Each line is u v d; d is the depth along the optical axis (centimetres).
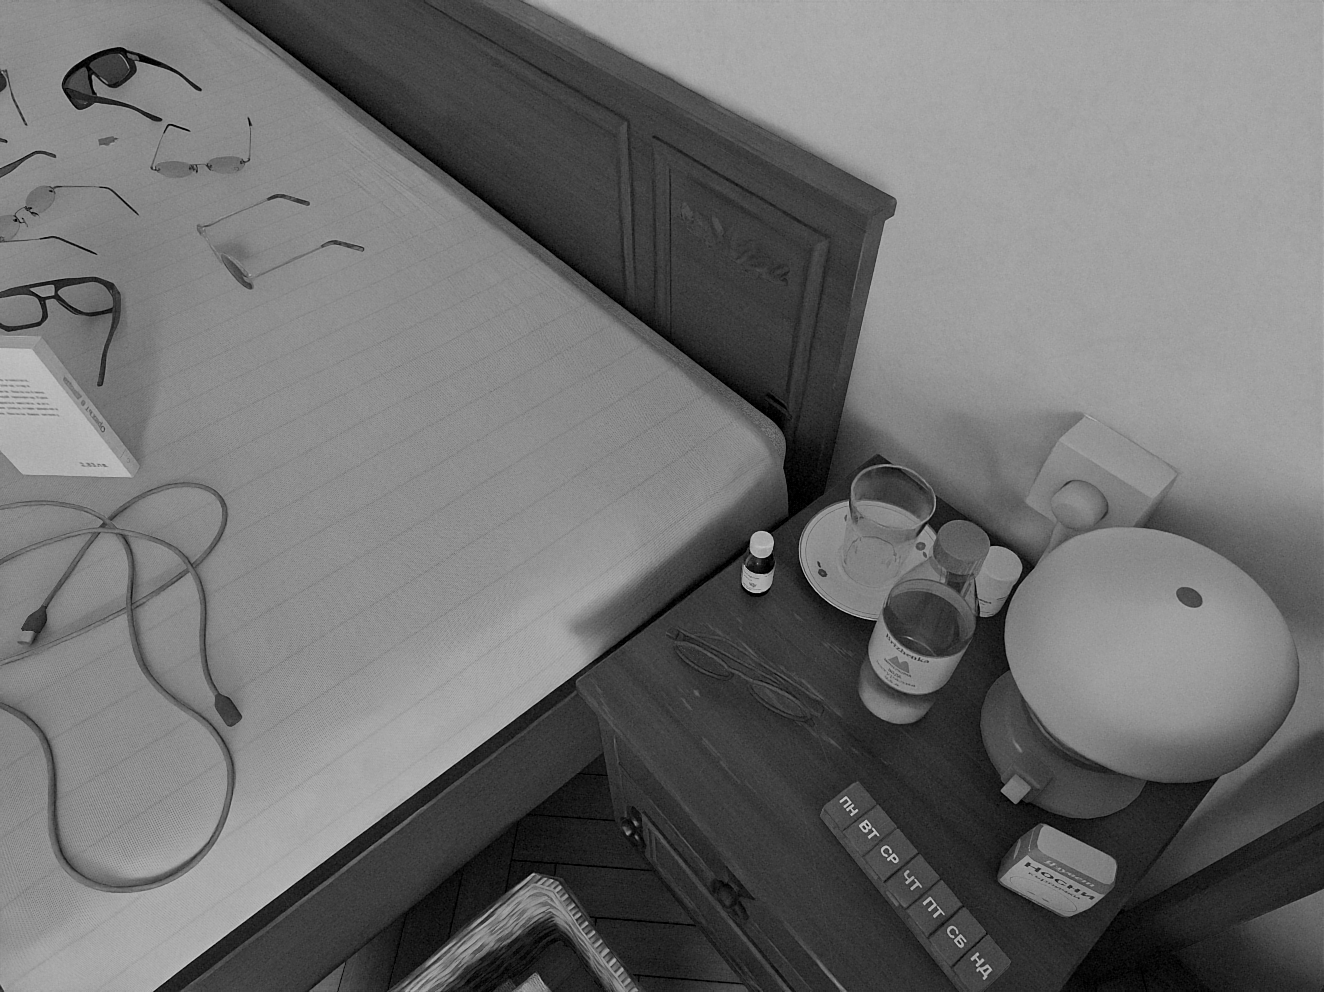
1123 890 59.9
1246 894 70.4
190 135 127.1
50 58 144.3
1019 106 58.4
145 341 97.1
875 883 59.8
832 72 69.0
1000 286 67.3
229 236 110.3
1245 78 47.4
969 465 80.6
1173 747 48.3
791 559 78.2
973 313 70.8
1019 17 55.2
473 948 84.7
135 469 84.2
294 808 65.6
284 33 150.3
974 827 62.7
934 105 63.4
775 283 80.2
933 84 62.6
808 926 58.6
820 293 76.7
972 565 52.4
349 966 101.5
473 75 105.4
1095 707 49.7
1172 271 56.2
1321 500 56.5
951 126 63.2
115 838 61.7
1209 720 47.6
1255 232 51.1
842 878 60.6
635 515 80.6
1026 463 74.9
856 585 75.5
